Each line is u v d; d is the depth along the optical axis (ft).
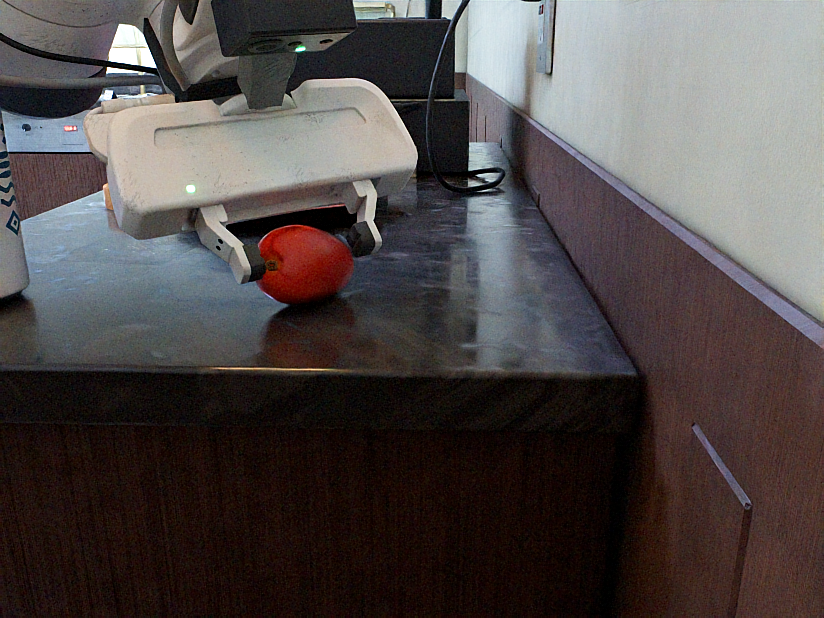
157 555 1.436
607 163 1.651
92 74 1.729
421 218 2.428
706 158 1.022
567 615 1.439
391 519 1.388
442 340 1.375
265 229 2.275
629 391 1.233
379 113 1.690
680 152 1.136
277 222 2.359
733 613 0.854
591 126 1.839
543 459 1.335
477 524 1.383
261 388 1.260
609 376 1.230
